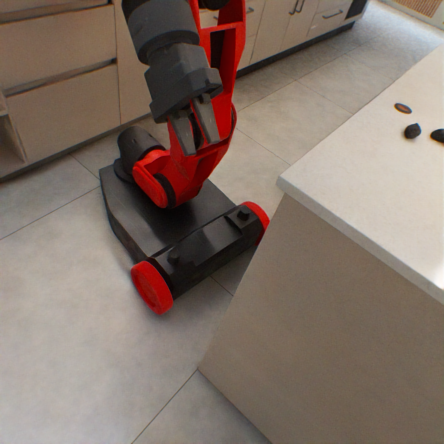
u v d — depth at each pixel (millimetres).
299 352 656
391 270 411
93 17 1264
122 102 1641
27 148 1392
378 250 395
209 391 1114
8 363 1051
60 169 1578
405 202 447
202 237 1256
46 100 1325
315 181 438
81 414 1006
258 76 2509
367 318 483
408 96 650
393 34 3697
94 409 1020
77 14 1211
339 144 502
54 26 1175
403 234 409
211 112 439
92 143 1727
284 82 2531
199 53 424
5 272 1226
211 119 437
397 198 449
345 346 551
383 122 568
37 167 1558
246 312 708
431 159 526
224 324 812
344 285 477
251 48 2230
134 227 1251
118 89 1578
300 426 845
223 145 1050
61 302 1199
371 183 458
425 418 518
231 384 1011
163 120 481
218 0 738
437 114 627
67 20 1197
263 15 2103
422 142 553
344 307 502
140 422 1023
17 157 1443
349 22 3293
